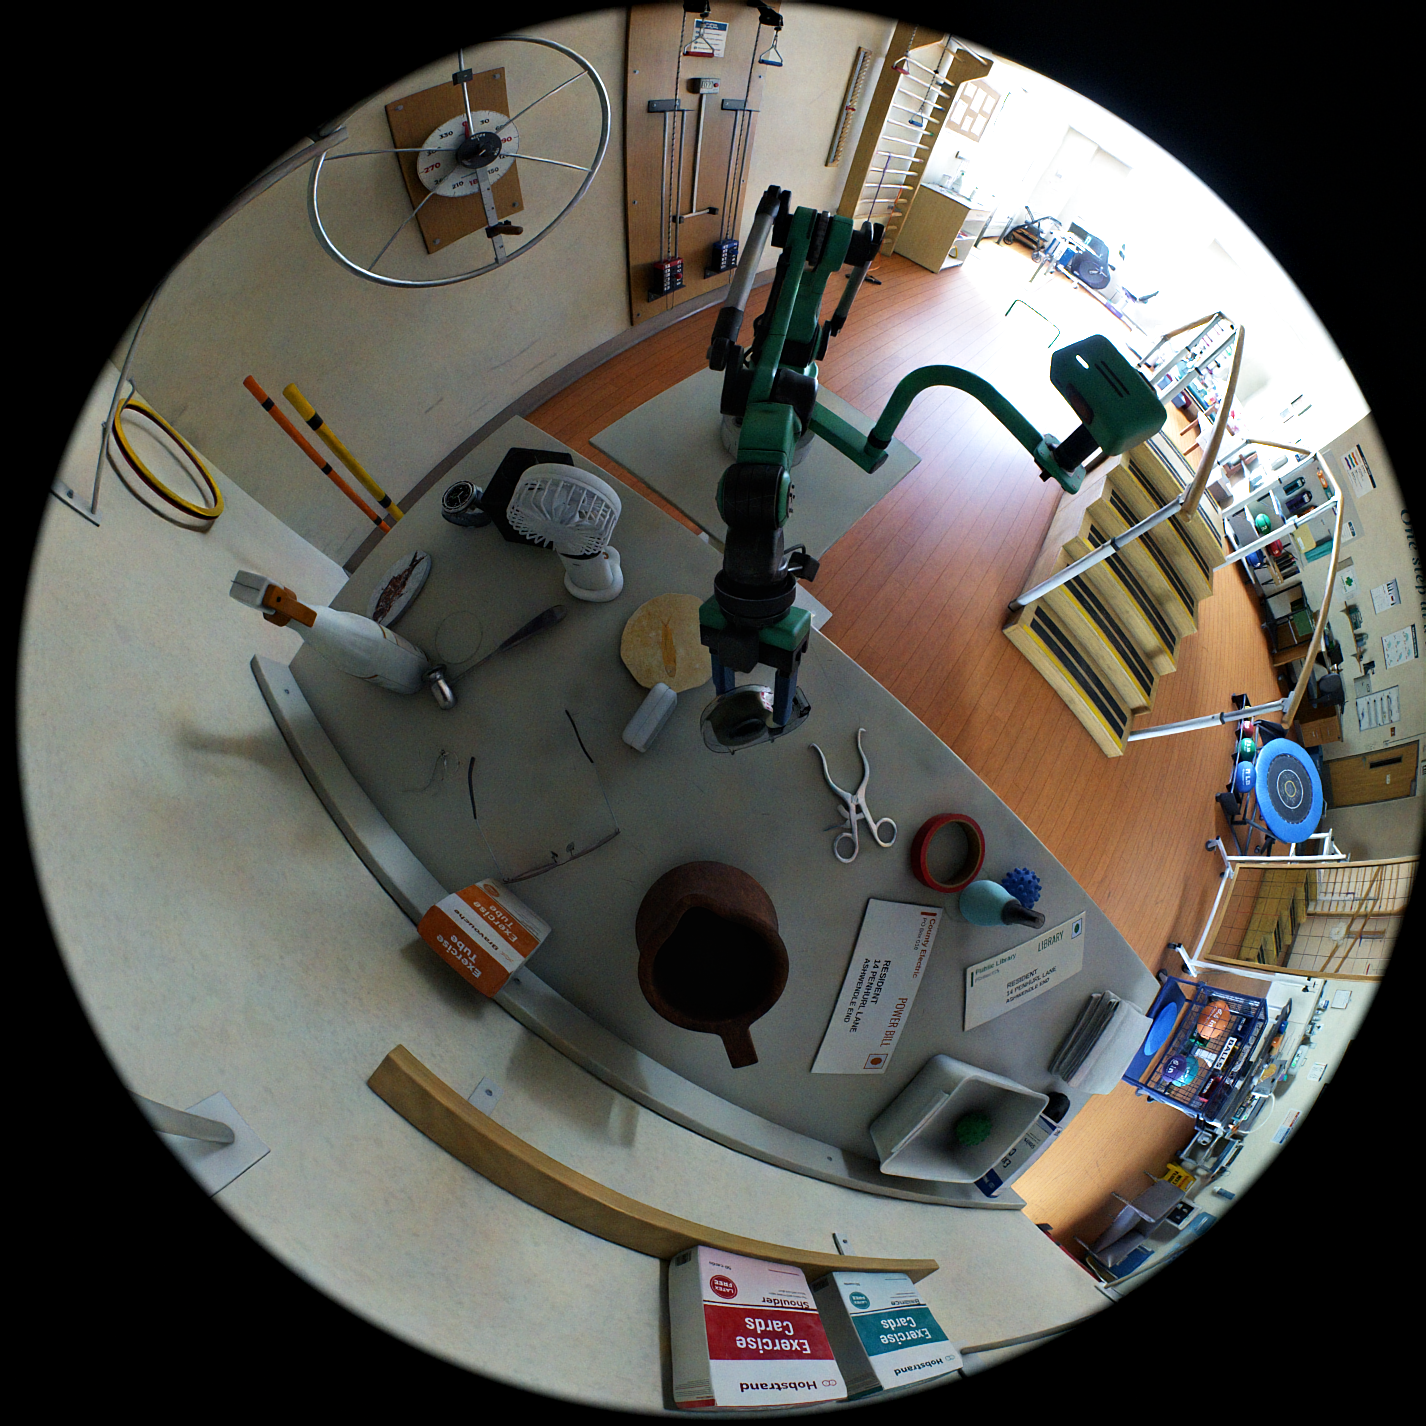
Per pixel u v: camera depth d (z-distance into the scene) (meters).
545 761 0.460
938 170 1.290
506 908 0.390
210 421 0.381
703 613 0.328
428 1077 0.164
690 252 1.275
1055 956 0.466
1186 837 1.476
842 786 0.485
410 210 0.394
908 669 1.442
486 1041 0.283
